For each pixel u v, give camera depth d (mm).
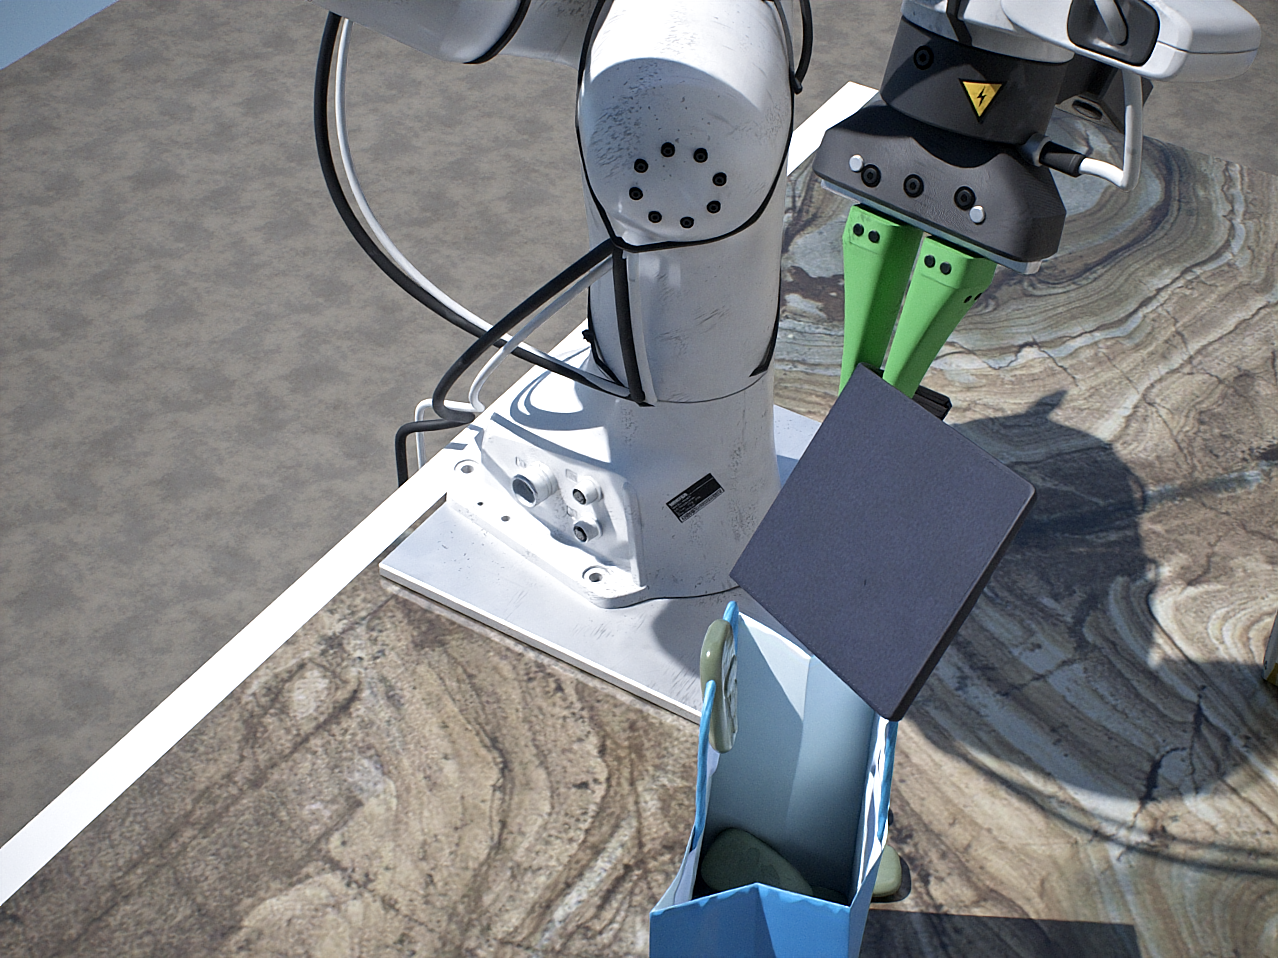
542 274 3021
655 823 1160
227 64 3471
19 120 3334
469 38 1063
